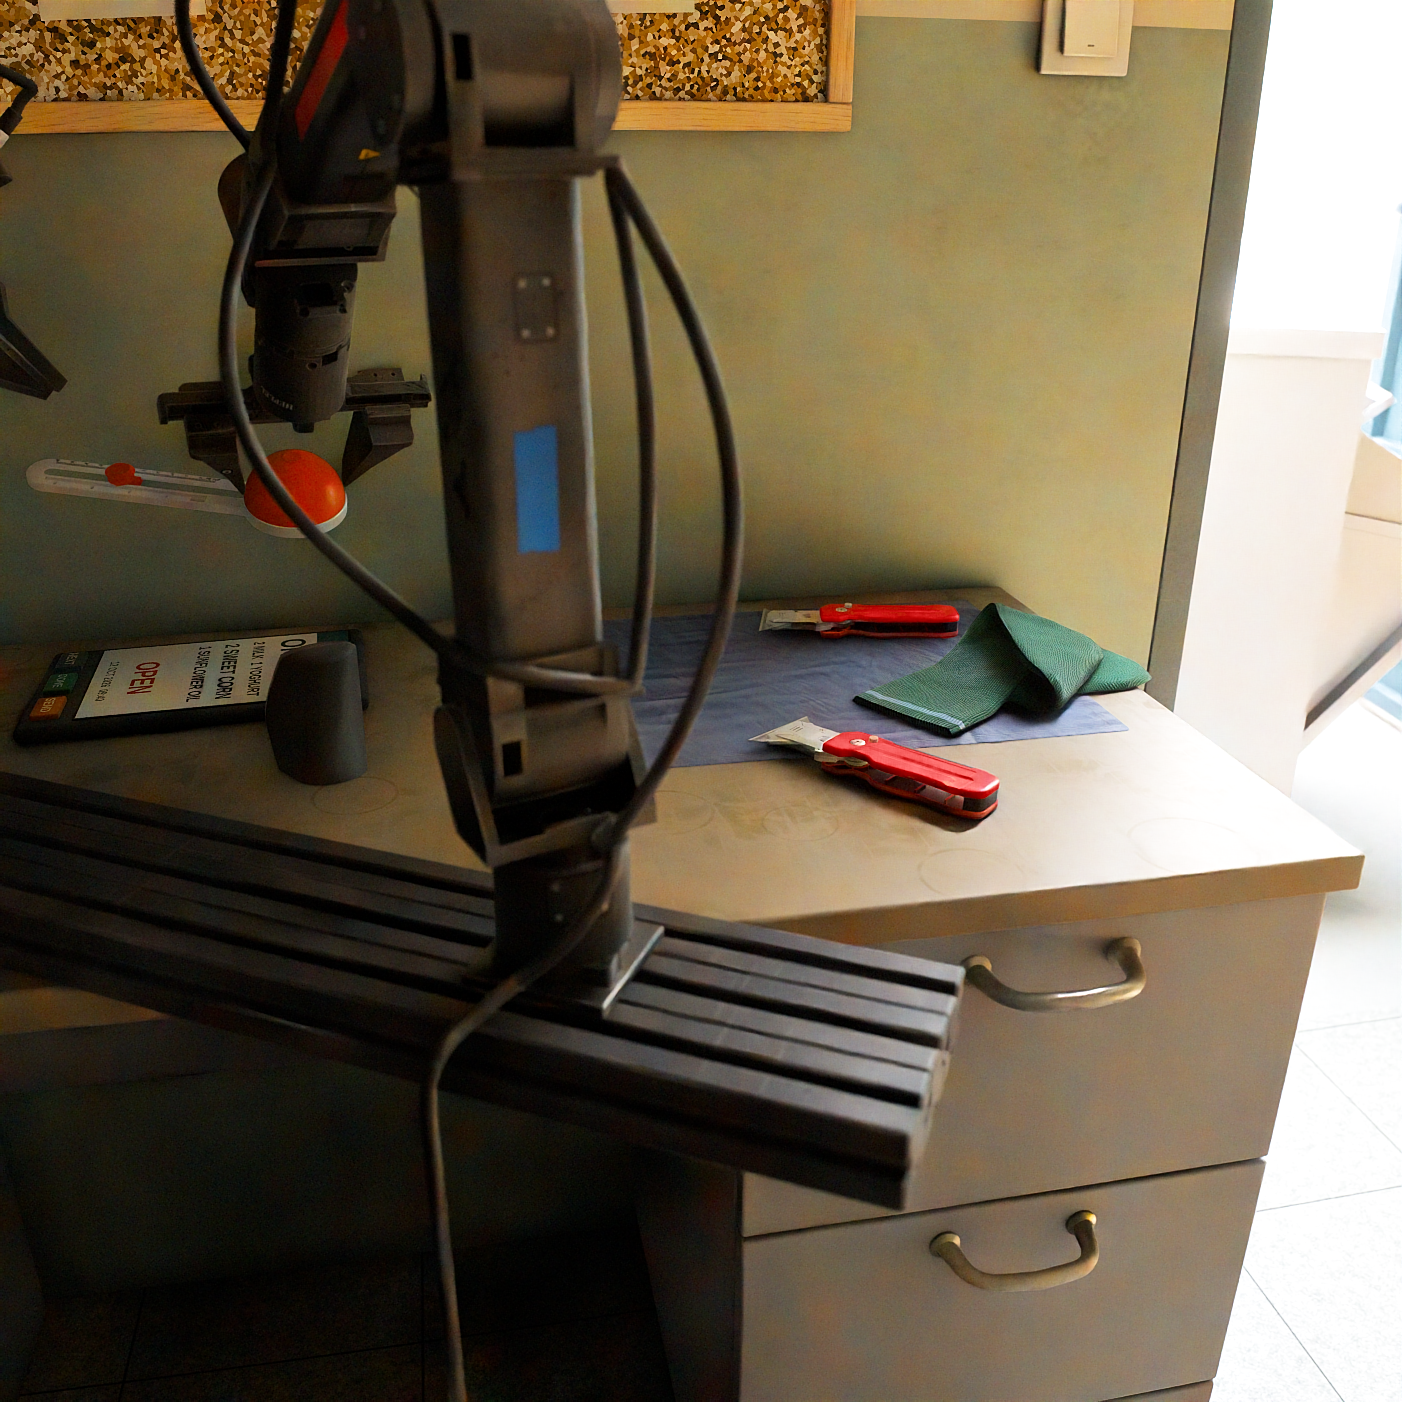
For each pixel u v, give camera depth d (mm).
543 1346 1328
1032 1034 783
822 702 985
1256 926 786
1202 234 1178
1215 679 1915
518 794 547
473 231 471
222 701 954
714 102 1043
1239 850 772
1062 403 1213
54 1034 1222
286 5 531
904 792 833
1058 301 1176
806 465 1189
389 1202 1411
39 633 1115
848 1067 522
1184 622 1327
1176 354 1217
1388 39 4348
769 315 1132
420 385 859
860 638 1118
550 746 540
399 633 1134
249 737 925
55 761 887
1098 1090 811
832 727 941
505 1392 1276
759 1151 514
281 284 726
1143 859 762
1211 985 796
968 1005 765
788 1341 843
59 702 944
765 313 1131
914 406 1188
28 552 1088
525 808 574
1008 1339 883
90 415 1058
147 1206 1355
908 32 1066
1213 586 1866
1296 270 4598
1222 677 1911
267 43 972
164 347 1049
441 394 516
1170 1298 899
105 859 690
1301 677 1885
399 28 439
